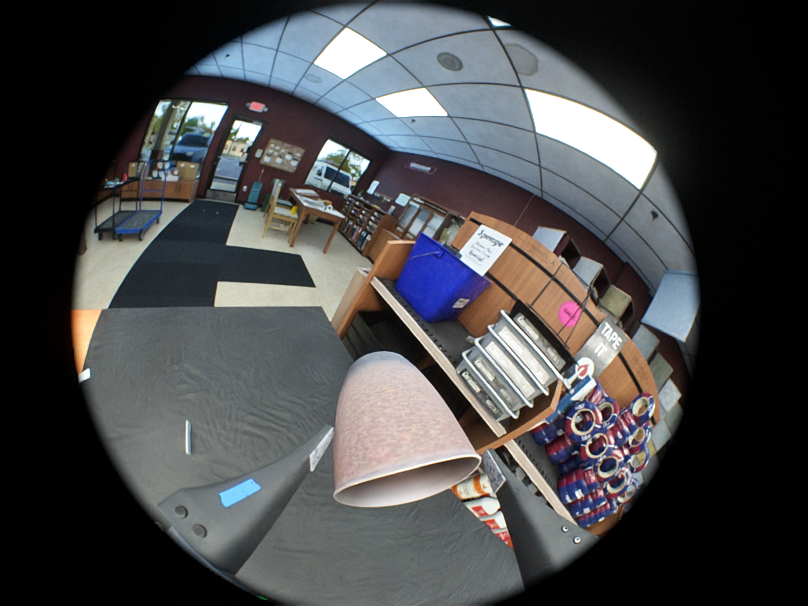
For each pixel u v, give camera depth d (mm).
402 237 3865
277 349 493
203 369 300
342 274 2943
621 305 858
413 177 3692
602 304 1115
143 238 836
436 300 659
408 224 3677
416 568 128
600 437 254
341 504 247
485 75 503
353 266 3446
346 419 87
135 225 635
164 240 1105
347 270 3164
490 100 808
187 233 1467
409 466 52
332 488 272
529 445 397
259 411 329
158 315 270
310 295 2083
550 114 498
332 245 3801
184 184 1592
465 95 918
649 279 649
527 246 687
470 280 607
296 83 1301
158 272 876
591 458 199
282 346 512
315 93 1700
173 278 993
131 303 519
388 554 160
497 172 2254
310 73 1018
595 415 243
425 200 3363
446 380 879
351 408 92
